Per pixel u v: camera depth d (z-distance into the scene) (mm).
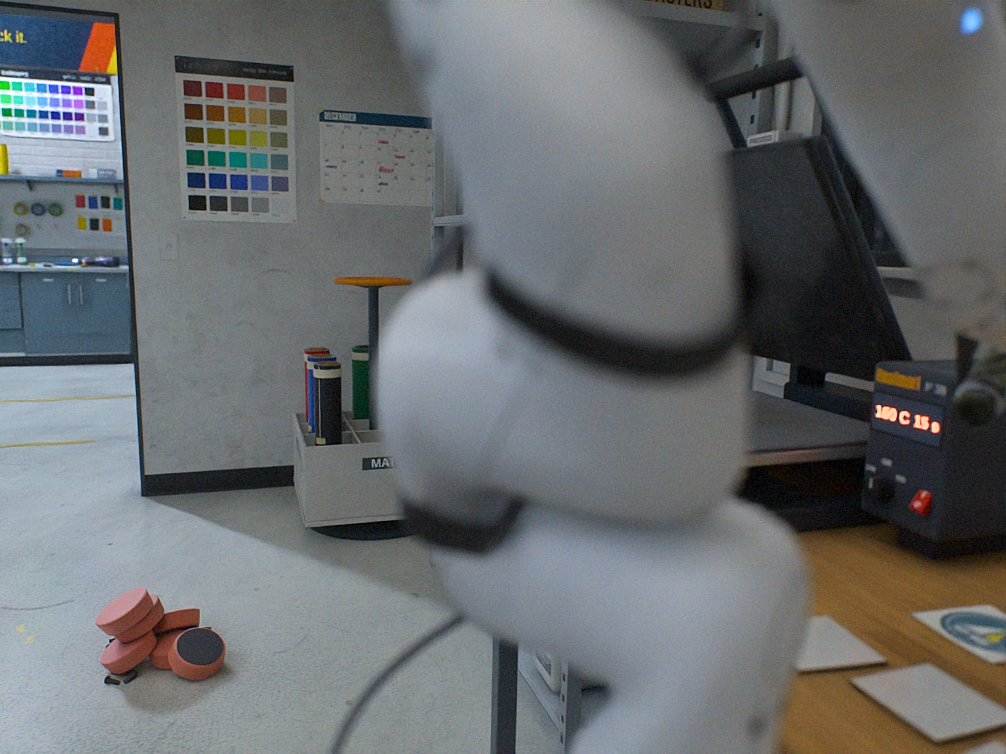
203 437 3694
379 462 3102
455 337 307
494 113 221
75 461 4194
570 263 234
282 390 3773
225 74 3465
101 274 7209
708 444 273
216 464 3733
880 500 1034
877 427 1047
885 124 379
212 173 3515
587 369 254
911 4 322
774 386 1658
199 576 2802
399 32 3671
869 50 342
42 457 4256
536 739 1919
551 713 1802
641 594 321
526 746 1892
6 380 6469
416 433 323
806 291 1159
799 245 1109
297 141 3609
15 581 2730
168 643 2238
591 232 227
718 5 1648
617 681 338
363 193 3738
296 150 3614
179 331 3585
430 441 320
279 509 3517
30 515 3374
